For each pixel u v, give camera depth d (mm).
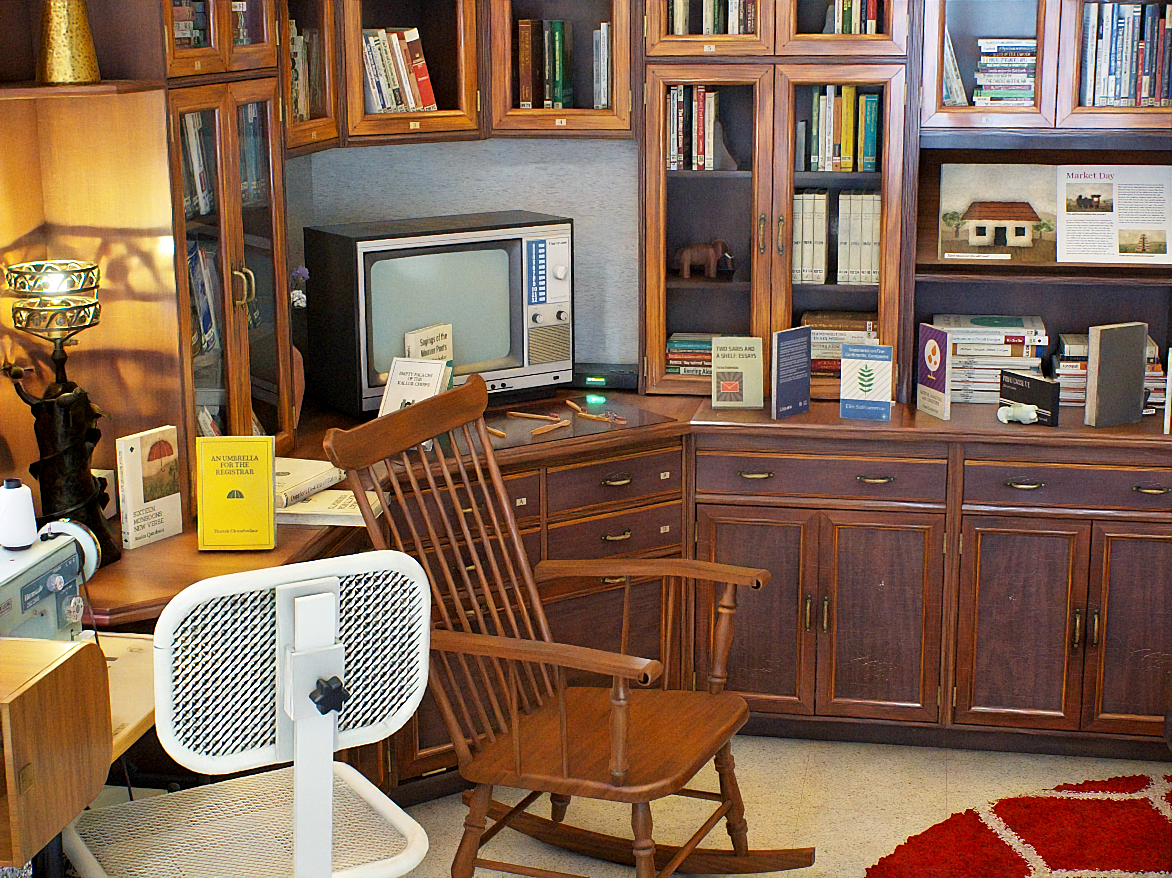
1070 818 4240
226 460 3425
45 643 2439
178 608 2232
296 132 4164
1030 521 4430
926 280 4585
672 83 4590
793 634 4609
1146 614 4438
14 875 2399
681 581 4610
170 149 3476
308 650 2278
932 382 4513
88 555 2986
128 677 2924
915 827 4221
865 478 4459
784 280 4648
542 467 4310
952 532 4470
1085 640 4480
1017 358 4626
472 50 4638
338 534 3804
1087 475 4381
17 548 2849
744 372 4635
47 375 3578
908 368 4639
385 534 4098
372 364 4424
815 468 4496
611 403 4671
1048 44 4409
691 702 3836
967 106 4478
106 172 3502
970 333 4620
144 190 3496
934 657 4548
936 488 4453
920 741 4671
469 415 3934
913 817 4272
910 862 4028
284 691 2308
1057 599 4469
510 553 4299
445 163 5009
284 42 4068
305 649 2280
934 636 4537
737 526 4572
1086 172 4644
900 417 4505
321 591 2290
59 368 3317
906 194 4544
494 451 4196
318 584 2285
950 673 4548
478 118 4684
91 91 3214
